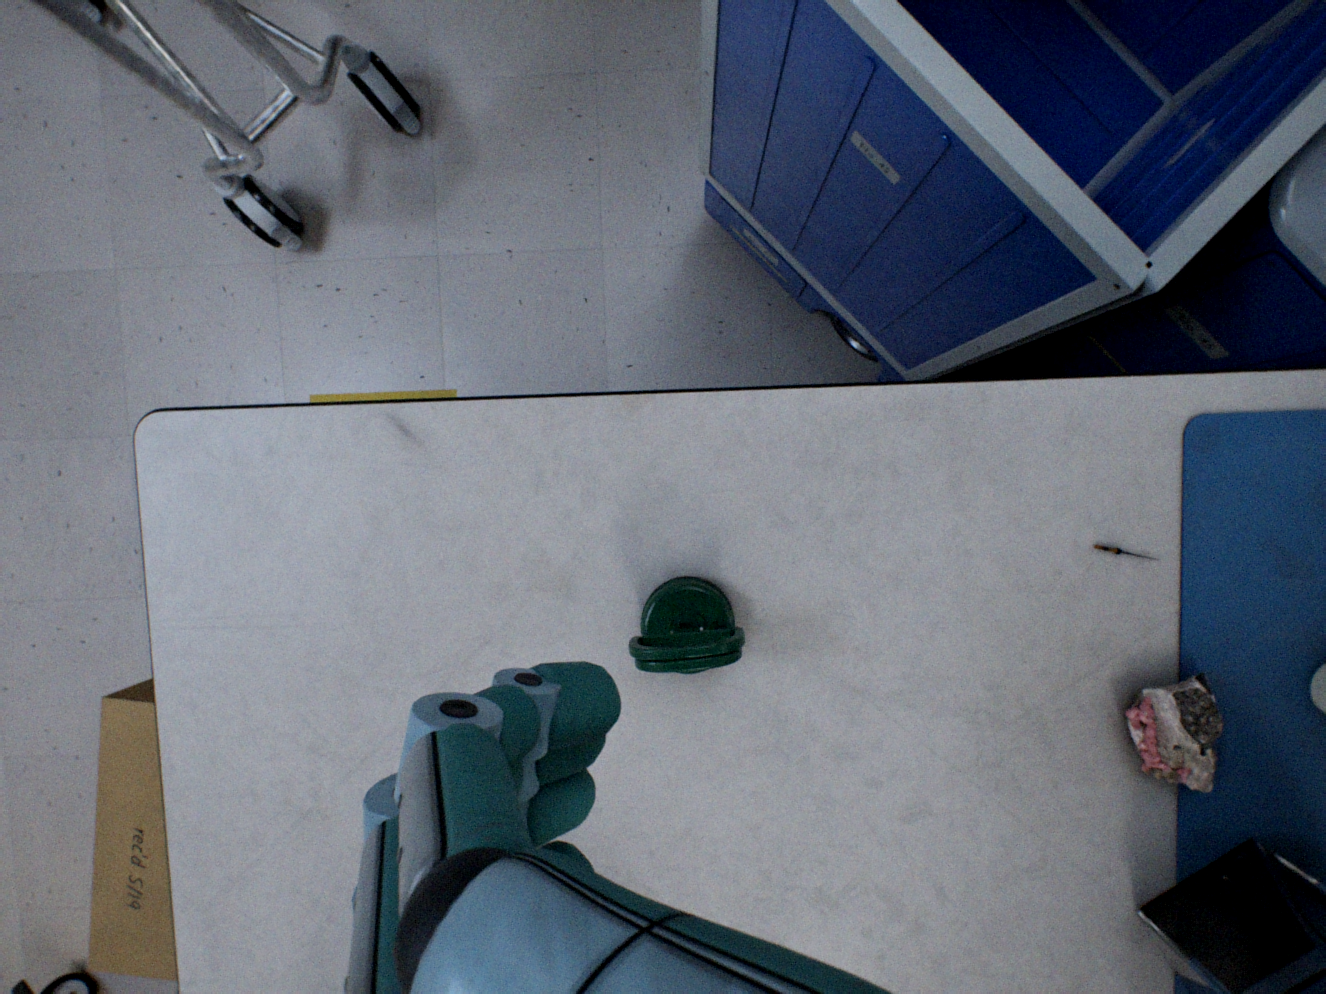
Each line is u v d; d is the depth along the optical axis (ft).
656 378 3.836
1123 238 1.573
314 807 1.262
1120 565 1.194
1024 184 1.587
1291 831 1.209
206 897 1.279
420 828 0.278
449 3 3.735
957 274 2.145
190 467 1.227
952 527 1.197
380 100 3.542
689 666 1.004
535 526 1.217
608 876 1.255
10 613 4.026
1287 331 1.961
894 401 1.186
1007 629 1.206
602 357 3.836
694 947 0.208
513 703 0.416
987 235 1.852
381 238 3.827
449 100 3.768
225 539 1.234
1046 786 1.223
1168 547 1.189
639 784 1.243
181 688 1.254
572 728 0.462
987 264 1.975
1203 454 1.171
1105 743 1.215
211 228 3.849
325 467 1.220
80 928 4.143
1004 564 1.199
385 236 3.825
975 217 1.845
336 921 1.275
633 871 1.253
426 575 1.228
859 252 2.541
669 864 1.251
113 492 3.962
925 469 1.192
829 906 1.248
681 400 1.196
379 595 1.233
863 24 1.584
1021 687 1.212
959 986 1.251
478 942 0.212
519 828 0.286
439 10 3.738
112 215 3.859
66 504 3.975
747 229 3.314
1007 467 1.188
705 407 1.195
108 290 3.887
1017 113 3.051
